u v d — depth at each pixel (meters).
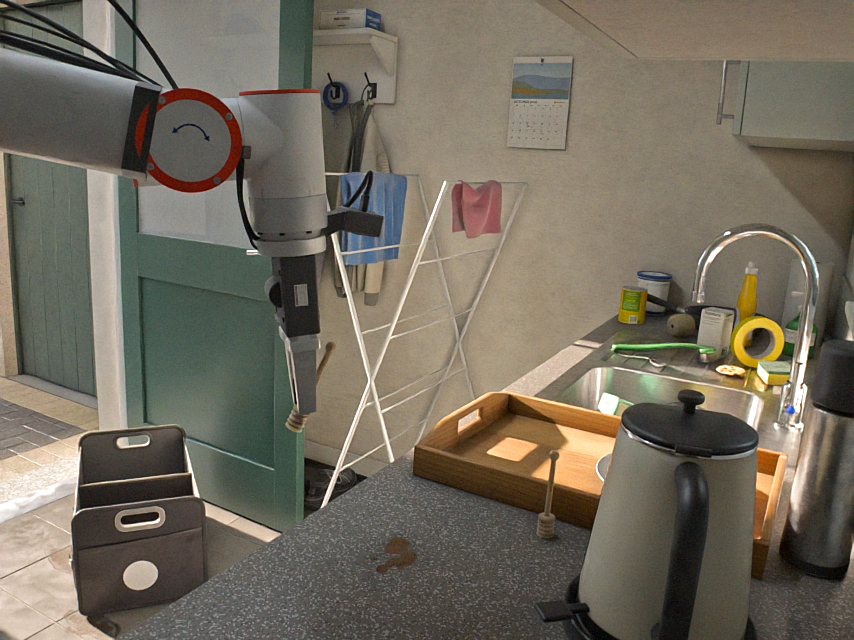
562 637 0.653
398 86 2.611
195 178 0.539
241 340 2.476
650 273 2.211
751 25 0.481
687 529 0.504
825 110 1.544
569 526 0.863
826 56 0.570
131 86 0.527
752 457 0.581
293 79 2.158
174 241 2.554
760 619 0.691
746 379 1.550
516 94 2.388
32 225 3.767
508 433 1.132
